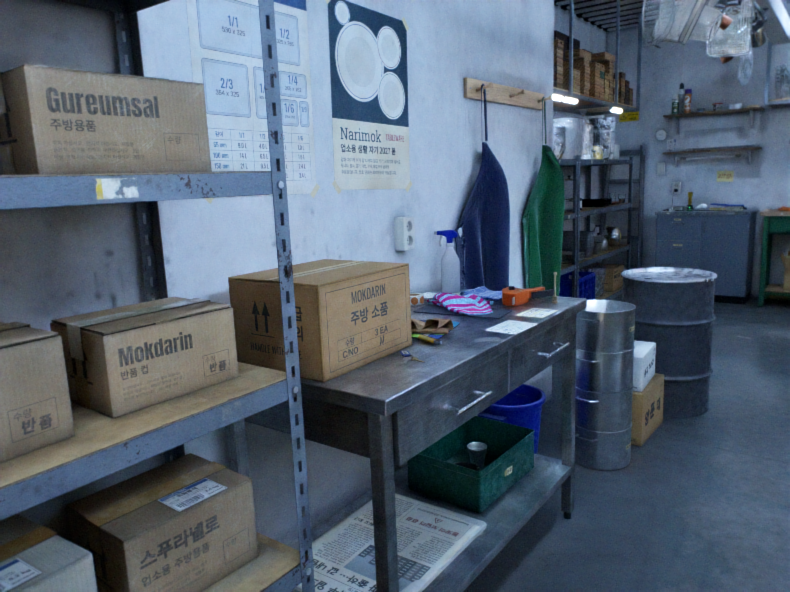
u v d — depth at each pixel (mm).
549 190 3163
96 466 904
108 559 1110
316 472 2002
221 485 1245
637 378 2911
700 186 6239
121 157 1003
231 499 1237
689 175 6282
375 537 1375
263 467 1813
